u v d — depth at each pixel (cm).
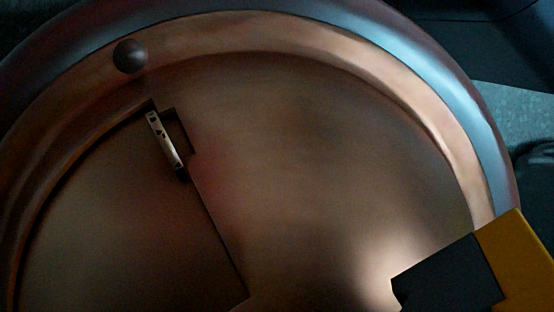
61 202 9.8
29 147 10.7
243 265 8.6
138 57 10.7
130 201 9.2
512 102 28.9
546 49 18.3
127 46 10.7
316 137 9.5
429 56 12.0
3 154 10.6
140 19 10.9
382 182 9.6
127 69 10.7
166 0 11.0
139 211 9.1
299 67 10.7
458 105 12.2
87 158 10.0
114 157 9.7
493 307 6.2
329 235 8.9
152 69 10.8
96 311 9.0
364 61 11.6
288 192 9.0
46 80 10.7
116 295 8.9
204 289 8.7
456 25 20.9
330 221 9.0
